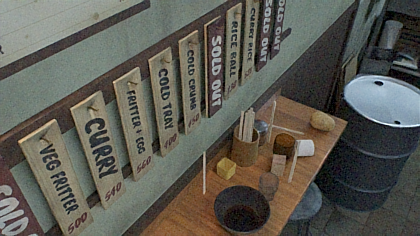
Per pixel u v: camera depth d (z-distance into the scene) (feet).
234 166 4.165
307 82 6.786
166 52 2.623
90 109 2.209
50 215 2.399
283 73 5.336
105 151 2.469
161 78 2.690
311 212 5.138
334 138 4.750
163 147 3.078
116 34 2.254
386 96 6.581
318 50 6.532
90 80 2.224
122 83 2.357
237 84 3.855
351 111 6.307
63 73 2.033
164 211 3.701
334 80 8.697
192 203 3.945
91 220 2.625
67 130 2.153
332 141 4.706
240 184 4.151
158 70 2.624
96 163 2.437
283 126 4.926
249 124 3.990
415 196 7.766
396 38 10.652
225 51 3.555
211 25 2.943
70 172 2.264
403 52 10.682
